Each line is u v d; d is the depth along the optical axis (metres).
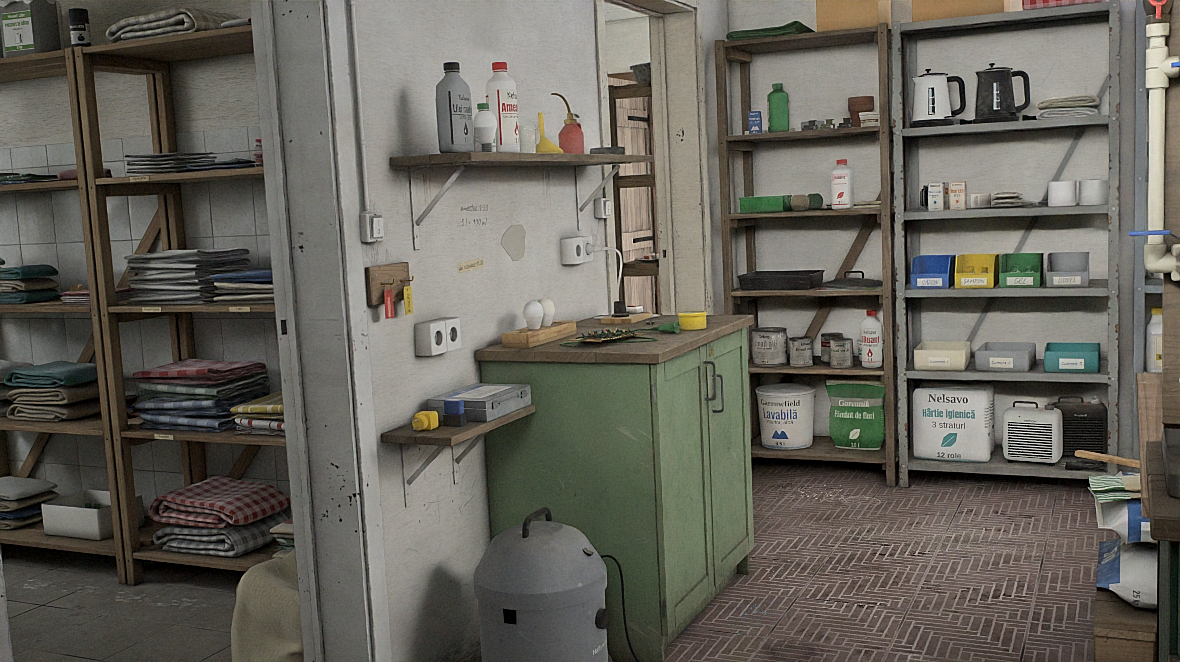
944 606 3.545
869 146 5.190
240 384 4.065
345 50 2.726
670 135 5.058
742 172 5.449
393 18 2.924
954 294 4.730
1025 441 4.750
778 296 5.454
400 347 2.960
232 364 4.178
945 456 4.885
